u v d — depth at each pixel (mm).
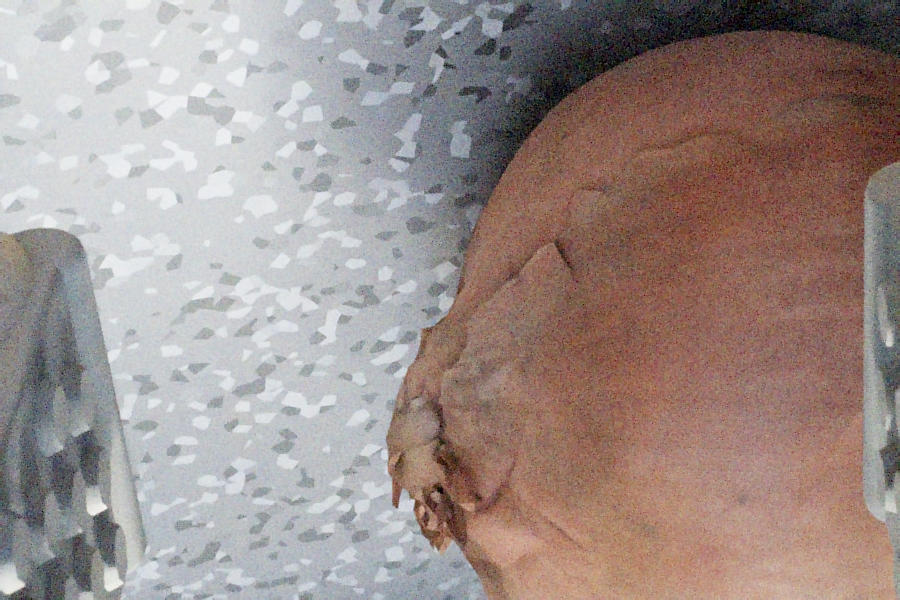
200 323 277
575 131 233
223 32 242
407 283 282
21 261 96
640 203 221
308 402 295
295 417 296
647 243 219
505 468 229
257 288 275
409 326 288
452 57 254
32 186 252
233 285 274
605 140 228
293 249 271
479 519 232
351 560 325
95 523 100
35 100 243
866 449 102
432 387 236
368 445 305
